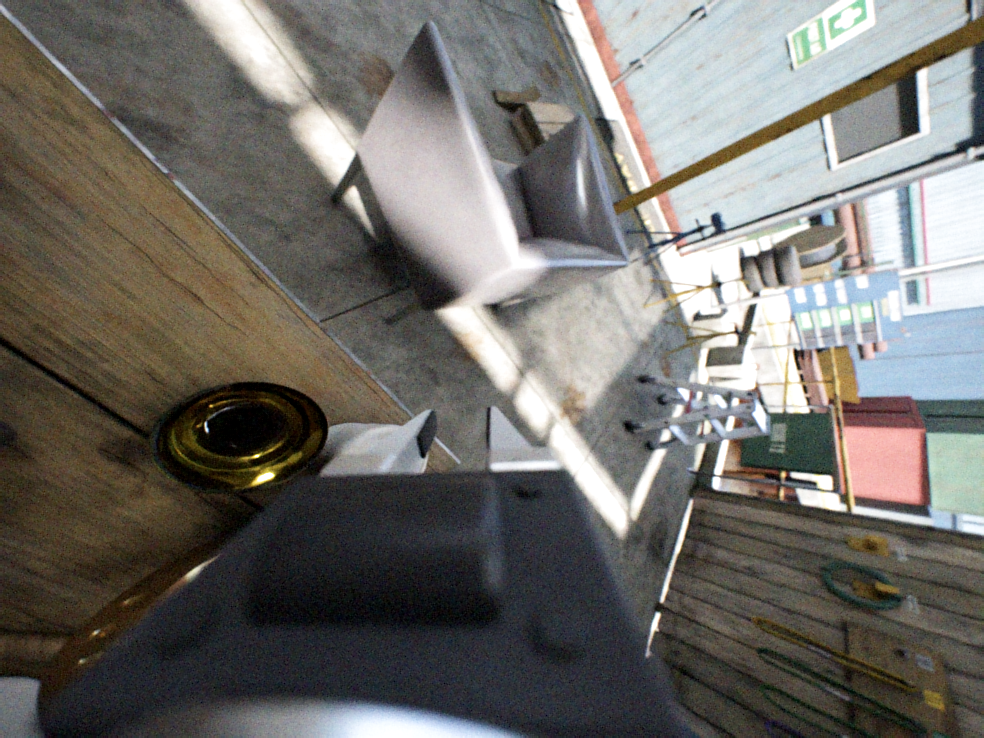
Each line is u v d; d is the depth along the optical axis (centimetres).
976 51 212.2
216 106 100.7
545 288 114.8
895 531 220.0
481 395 156.7
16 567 16.3
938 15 210.5
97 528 18.2
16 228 17.7
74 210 19.2
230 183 100.5
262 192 106.0
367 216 129.4
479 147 69.6
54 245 18.5
